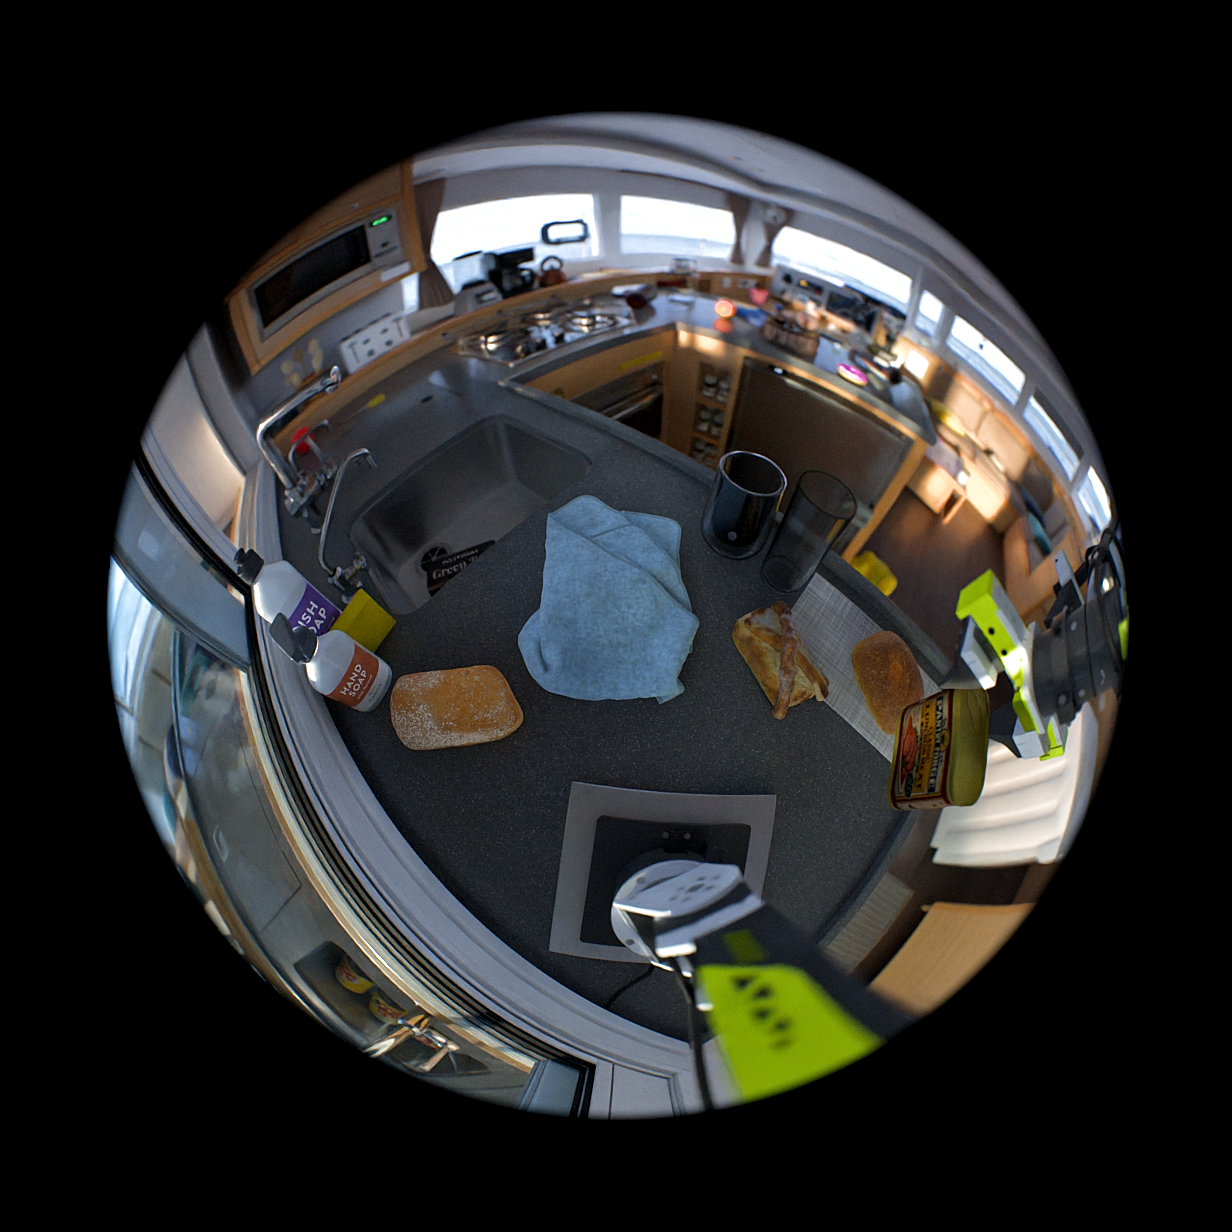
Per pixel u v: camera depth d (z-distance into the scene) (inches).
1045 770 14.69
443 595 16.67
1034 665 3.61
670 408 47.40
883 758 12.43
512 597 16.51
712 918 4.80
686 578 16.78
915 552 62.36
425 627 15.90
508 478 29.61
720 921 4.53
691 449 53.82
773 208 36.38
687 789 12.64
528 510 28.46
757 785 12.53
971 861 21.23
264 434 11.01
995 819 21.59
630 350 33.68
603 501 19.06
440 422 24.27
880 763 12.34
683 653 14.26
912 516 67.66
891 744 12.62
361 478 21.85
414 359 33.96
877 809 11.35
